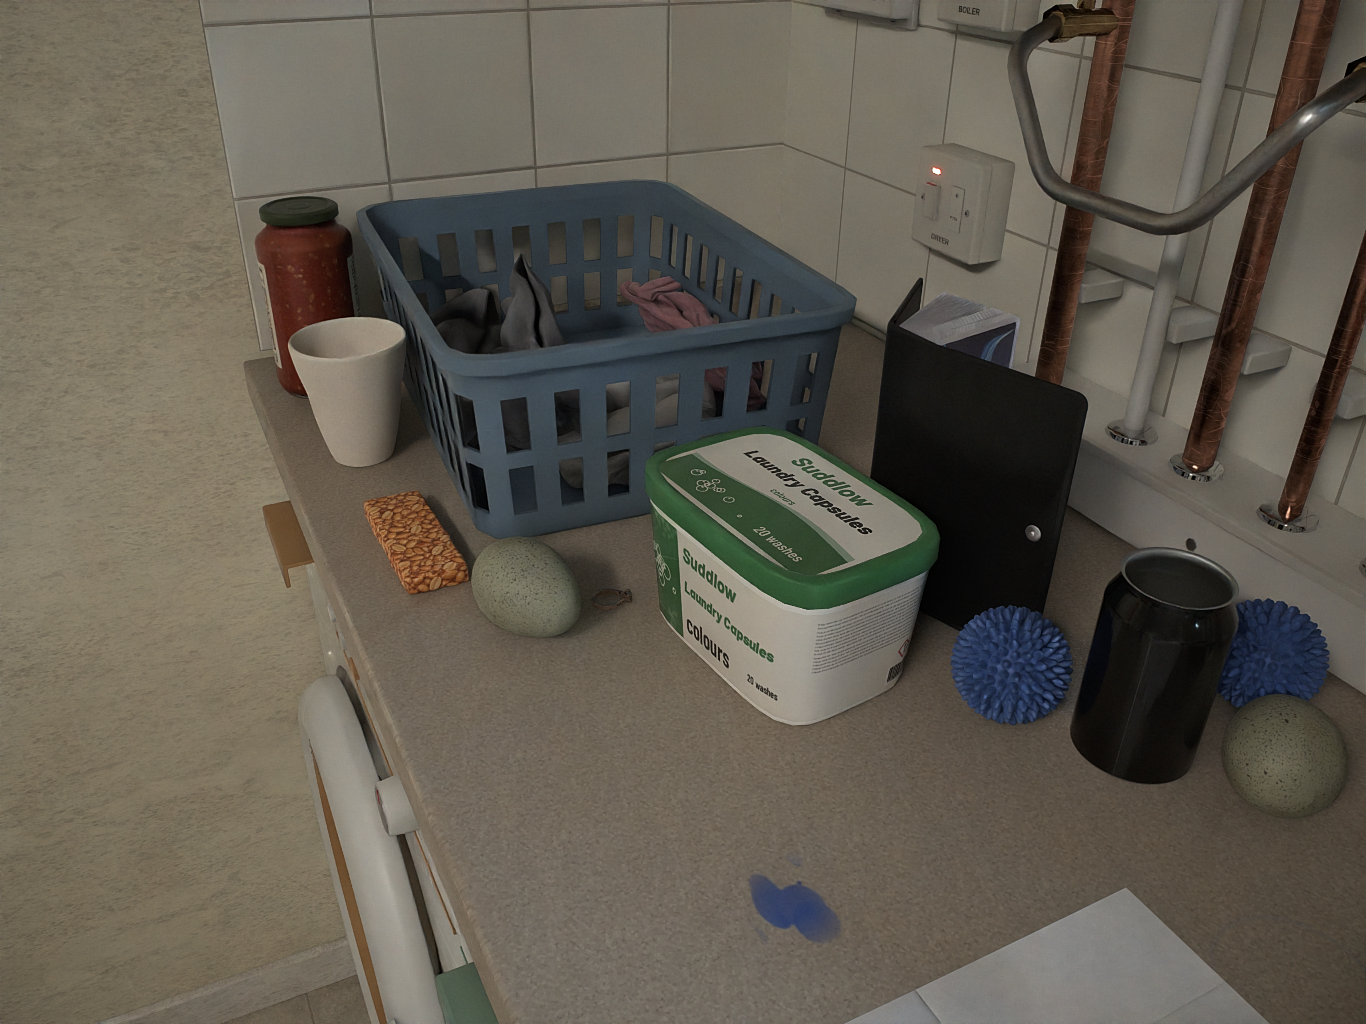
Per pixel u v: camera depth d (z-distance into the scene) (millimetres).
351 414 853
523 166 1117
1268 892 528
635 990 478
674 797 580
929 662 681
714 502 638
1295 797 537
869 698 646
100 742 1200
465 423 865
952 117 986
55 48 894
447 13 1018
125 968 1355
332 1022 1458
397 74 1022
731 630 632
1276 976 486
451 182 1092
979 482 656
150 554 1129
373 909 869
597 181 1161
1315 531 697
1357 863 543
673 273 1105
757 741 618
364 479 873
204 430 1097
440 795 578
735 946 499
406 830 739
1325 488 736
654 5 1103
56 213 950
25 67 890
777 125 1226
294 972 1466
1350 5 650
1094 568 776
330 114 1012
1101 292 842
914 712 641
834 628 589
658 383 979
